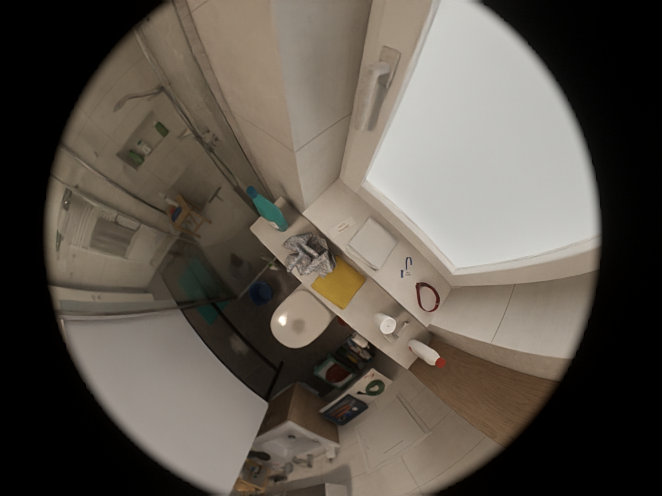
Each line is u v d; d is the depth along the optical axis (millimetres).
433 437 295
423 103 198
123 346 285
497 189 190
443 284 524
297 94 188
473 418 142
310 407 934
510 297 236
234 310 1598
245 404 643
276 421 707
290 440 671
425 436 332
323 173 475
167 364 467
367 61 191
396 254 547
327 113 272
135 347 354
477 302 350
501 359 196
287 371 1459
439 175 289
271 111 228
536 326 113
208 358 776
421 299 512
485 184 208
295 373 1456
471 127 163
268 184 724
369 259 526
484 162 184
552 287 111
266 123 274
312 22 92
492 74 71
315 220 568
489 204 224
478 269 338
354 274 620
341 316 605
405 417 552
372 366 1325
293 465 488
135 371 255
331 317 1229
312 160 371
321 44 131
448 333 404
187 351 673
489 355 245
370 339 584
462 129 179
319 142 334
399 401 712
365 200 548
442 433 282
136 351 343
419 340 578
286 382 1423
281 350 1518
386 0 58
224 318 1378
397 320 601
